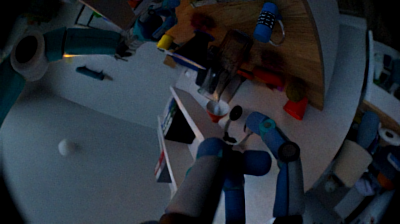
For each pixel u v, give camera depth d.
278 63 0.257
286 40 0.165
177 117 0.965
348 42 0.177
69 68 1.075
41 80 0.688
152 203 0.959
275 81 0.369
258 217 0.406
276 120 0.555
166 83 2.113
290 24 0.116
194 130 0.687
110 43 0.201
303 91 0.267
